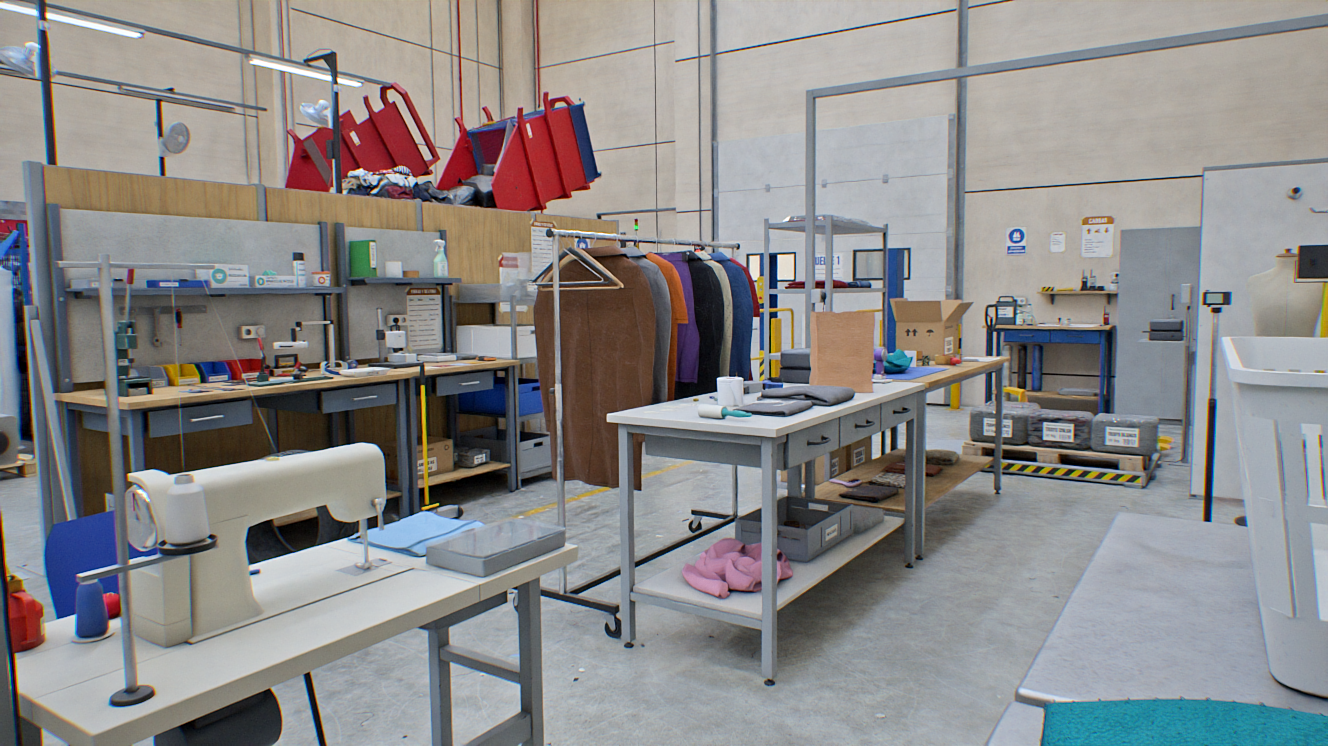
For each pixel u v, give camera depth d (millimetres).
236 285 4761
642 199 18587
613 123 18850
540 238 7070
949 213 9801
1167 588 981
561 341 3733
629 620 3325
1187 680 753
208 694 1337
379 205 5756
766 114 11057
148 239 4525
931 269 9963
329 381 4632
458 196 12512
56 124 12561
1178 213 8673
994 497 5663
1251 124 8290
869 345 3827
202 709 1330
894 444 6111
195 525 1352
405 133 14362
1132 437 6023
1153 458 6647
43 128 12428
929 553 4488
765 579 2984
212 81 14410
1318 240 5112
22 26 12170
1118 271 9006
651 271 3637
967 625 3528
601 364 3619
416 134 17953
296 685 3056
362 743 2657
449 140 18694
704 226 11684
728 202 11342
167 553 1333
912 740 2638
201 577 1558
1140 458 5952
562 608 3769
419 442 5586
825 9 10521
